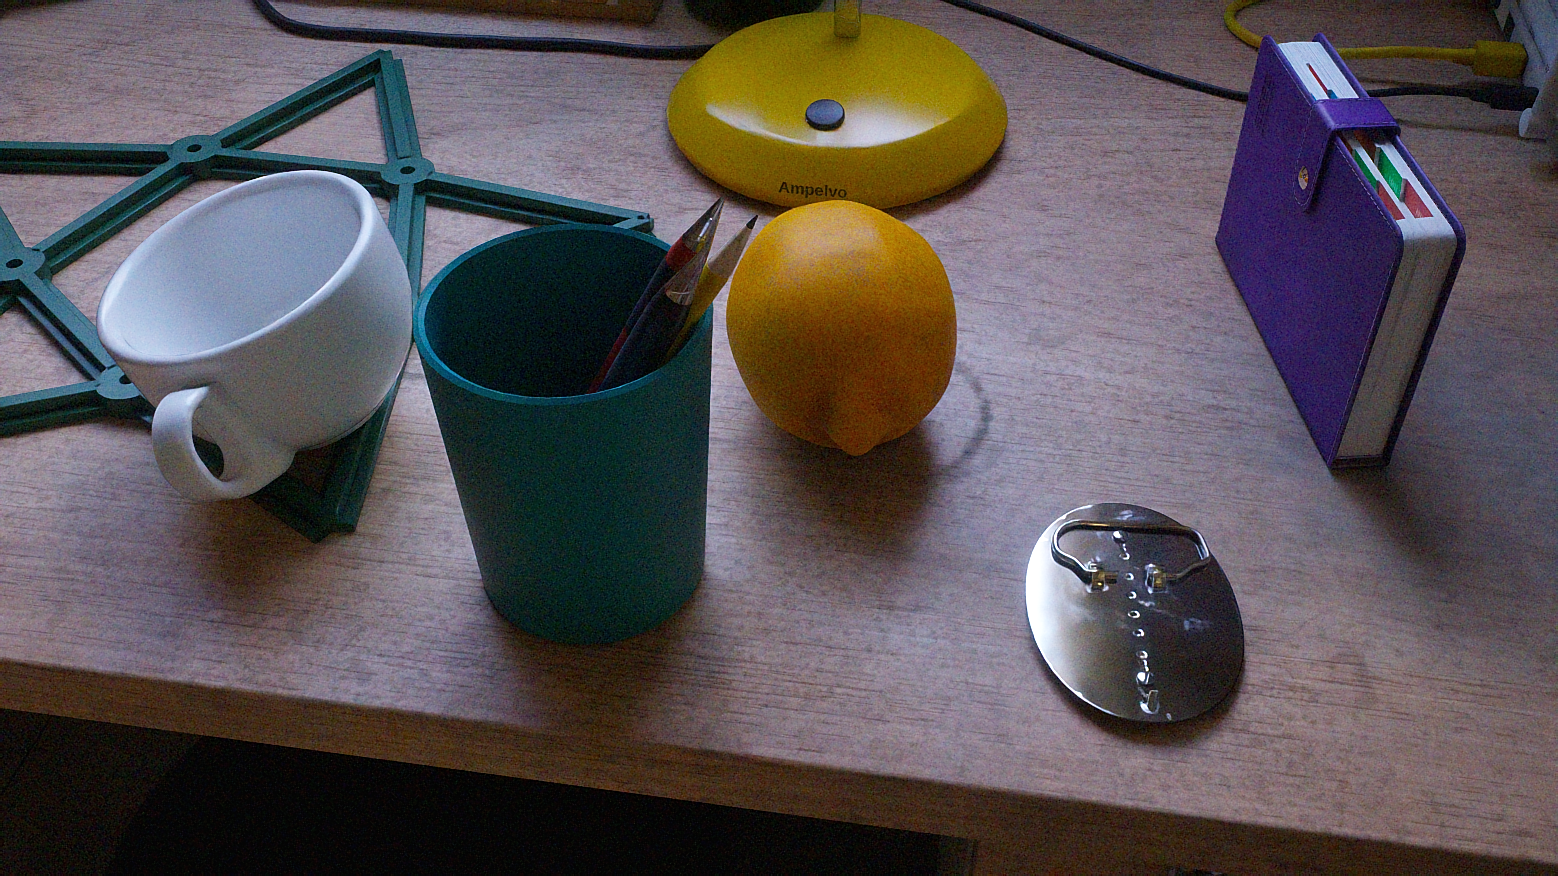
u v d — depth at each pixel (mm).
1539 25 678
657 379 389
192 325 514
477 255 430
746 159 623
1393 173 480
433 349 416
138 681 446
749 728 431
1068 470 509
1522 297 578
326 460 513
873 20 692
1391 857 407
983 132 640
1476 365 549
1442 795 414
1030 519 492
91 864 1245
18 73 708
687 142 642
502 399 382
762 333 481
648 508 419
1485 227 614
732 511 495
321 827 734
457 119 677
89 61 717
